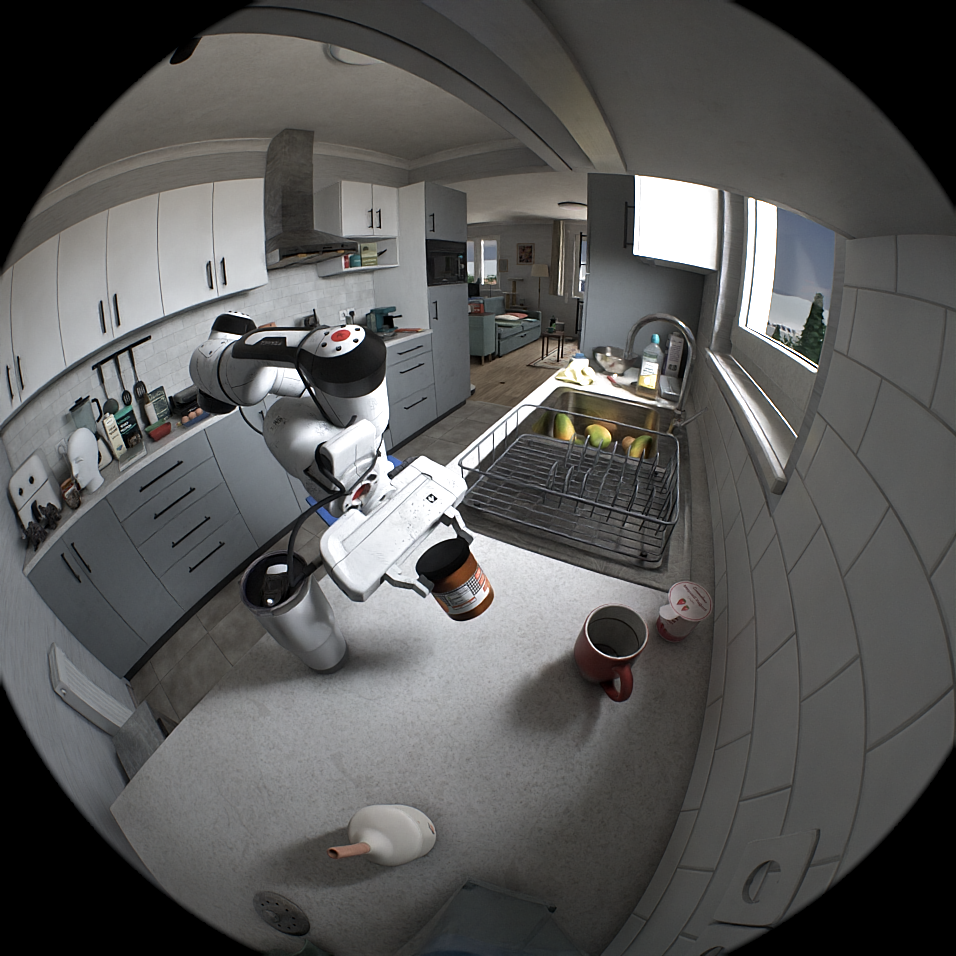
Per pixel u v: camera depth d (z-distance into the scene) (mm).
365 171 1842
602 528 617
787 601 234
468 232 6272
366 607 463
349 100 863
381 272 2401
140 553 891
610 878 140
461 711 338
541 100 104
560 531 613
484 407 3396
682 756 259
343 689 348
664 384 1286
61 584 436
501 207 4441
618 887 126
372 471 382
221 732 248
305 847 152
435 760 282
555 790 250
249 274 1272
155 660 919
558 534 577
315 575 1581
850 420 180
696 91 56
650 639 411
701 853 108
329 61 439
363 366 341
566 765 275
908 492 94
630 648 367
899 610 77
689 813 179
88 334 546
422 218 1999
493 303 5831
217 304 1372
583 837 194
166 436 1038
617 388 1284
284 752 256
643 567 529
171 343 1182
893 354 107
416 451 2656
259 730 271
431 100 1049
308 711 313
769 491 368
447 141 1734
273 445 366
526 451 858
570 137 156
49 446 534
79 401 630
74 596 501
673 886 90
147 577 924
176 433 1053
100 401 837
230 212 973
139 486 873
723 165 132
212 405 492
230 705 287
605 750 286
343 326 344
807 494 251
